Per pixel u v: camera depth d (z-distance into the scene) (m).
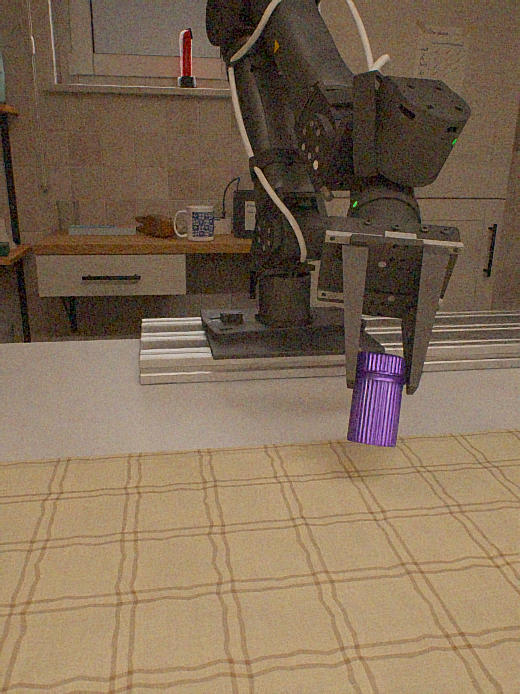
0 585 0.336
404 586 0.340
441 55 1.642
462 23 1.624
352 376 0.428
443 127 0.440
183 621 0.312
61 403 0.581
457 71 1.661
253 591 0.334
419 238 0.438
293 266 0.670
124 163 1.953
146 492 0.430
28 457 0.478
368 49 0.570
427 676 0.281
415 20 1.606
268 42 0.615
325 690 0.273
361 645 0.299
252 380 0.648
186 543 0.374
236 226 1.825
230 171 2.008
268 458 0.481
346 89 0.542
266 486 0.440
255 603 0.325
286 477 0.453
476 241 1.823
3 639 0.299
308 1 0.606
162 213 2.018
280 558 0.362
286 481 0.447
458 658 0.292
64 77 1.967
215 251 1.722
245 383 0.639
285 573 0.349
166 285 1.735
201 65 1.993
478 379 0.662
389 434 0.423
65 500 0.418
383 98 0.465
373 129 0.471
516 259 2.032
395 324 0.796
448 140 0.451
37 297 2.046
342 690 0.273
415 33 1.616
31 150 1.902
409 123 0.444
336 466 0.470
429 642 0.301
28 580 0.340
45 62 1.832
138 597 0.328
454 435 0.526
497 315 0.817
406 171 0.467
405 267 0.440
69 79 1.971
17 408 0.568
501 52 1.662
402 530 0.391
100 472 0.455
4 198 1.936
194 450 0.491
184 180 1.995
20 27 1.794
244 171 2.013
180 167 1.981
